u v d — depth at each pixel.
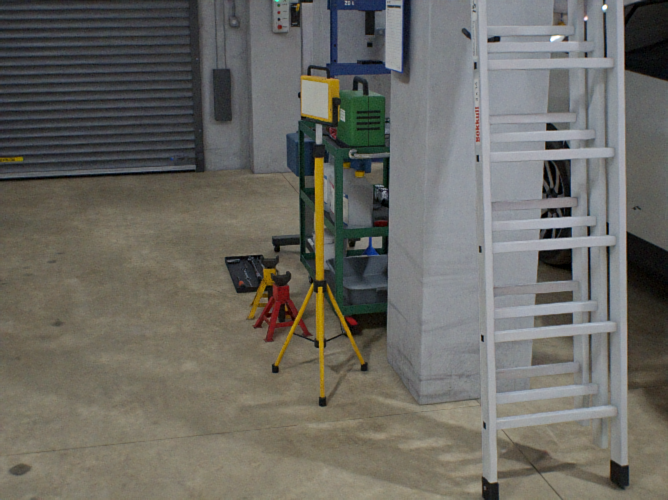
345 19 8.011
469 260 3.423
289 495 2.920
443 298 3.442
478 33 2.696
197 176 7.860
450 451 3.196
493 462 2.828
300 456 3.164
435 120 3.243
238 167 8.156
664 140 4.035
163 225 6.242
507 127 3.312
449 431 3.341
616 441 2.950
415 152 3.386
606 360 2.961
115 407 3.534
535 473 3.049
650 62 8.786
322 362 3.565
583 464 3.105
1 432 3.333
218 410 3.510
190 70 7.790
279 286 4.228
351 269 4.723
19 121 7.597
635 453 3.176
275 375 3.826
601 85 2.869
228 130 8.045
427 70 3.192
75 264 5.365
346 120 4.054
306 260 5.011
